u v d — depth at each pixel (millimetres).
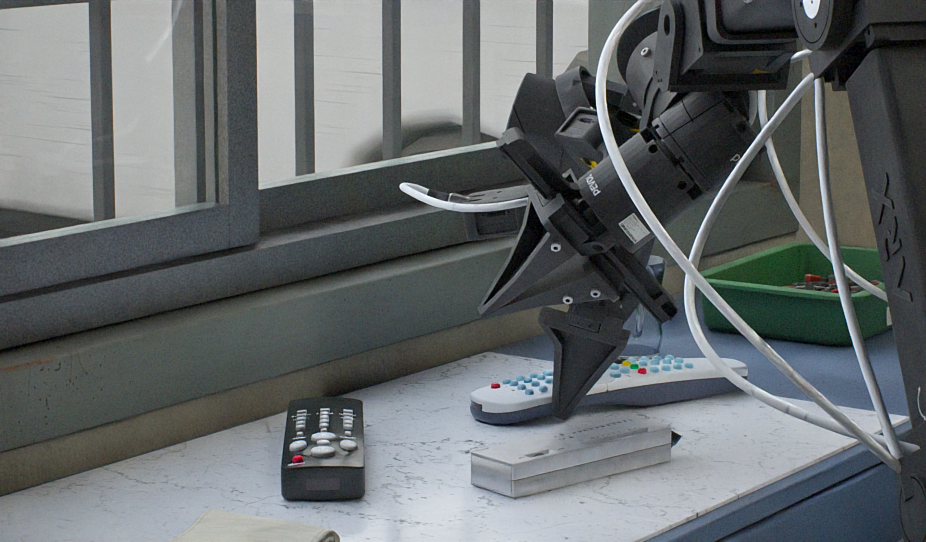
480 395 1592
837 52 1139
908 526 1054
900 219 1089
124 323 1547
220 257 1616
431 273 1760
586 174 1439
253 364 1603
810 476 1466
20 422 1429
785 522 1443
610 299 1437
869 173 1123
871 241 2375
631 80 1488
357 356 1703
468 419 1597
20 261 1474
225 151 1626
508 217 1581
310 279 1704
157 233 1574
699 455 1504
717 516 1378
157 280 1566
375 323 1710
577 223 1417
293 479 1394
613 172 1421
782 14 1301
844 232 2324
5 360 1436
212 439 1542
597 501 1400
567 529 1343
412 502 1397
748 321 1872
